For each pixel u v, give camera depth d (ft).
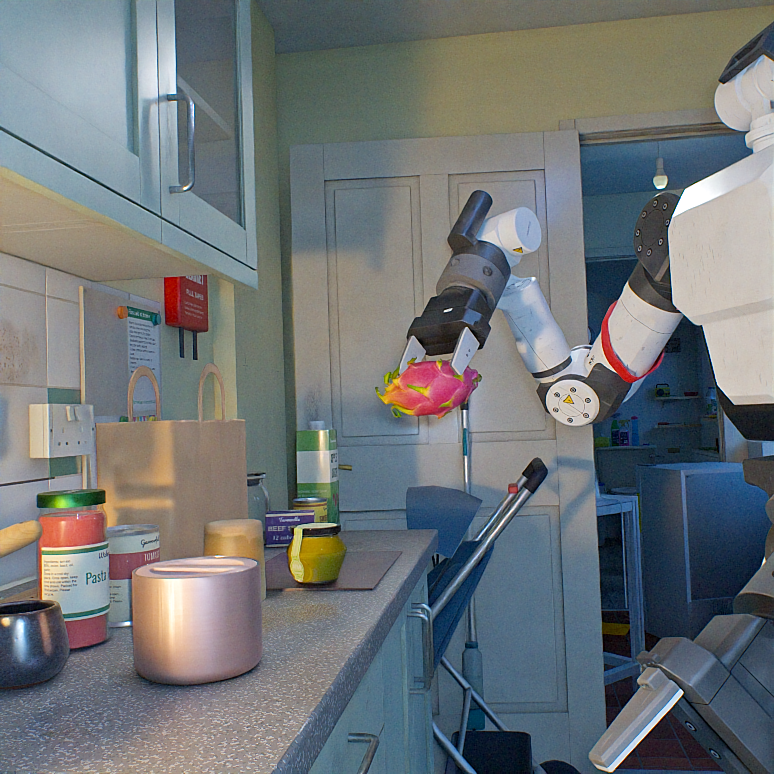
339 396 8.601
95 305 5.032
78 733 2.095
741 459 15.307
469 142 8.604
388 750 3.805
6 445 4.139
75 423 4.583
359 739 2.948
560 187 8.531
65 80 2.920
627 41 8.776
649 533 13.722
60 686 2.485
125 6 3.415
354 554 4.661
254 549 3.553
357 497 8.511
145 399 5.659
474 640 8.123
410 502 6.706
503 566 8.414
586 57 8.830
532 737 8.310
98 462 3.588
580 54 8.841
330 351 8.626
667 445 24.503
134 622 2.531
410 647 4.690
